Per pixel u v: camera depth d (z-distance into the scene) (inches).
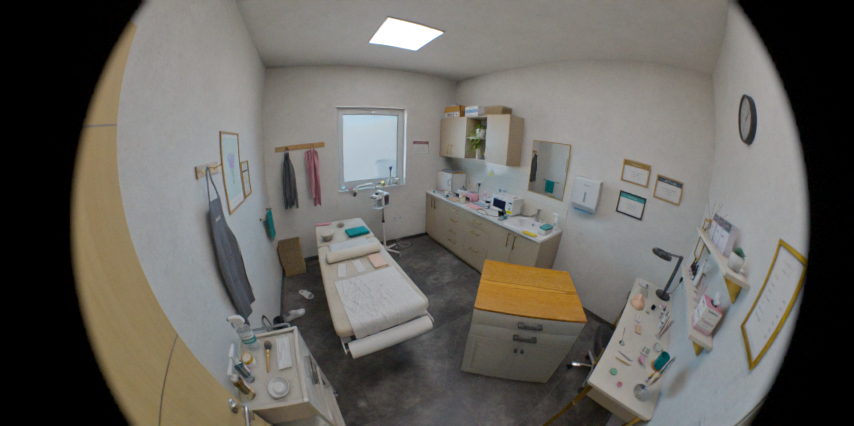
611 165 64.38
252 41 37.57
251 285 47.23
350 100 98.99
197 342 14.16
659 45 24.46
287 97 78.92
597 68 56.06
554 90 76.50
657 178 48.45
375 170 126.14
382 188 128.68
